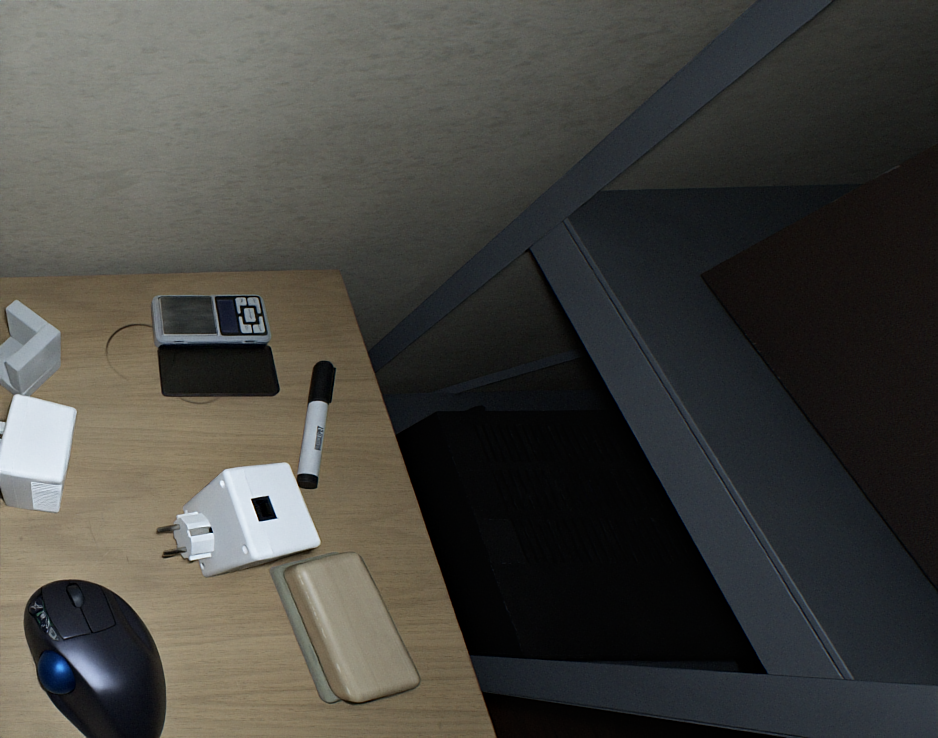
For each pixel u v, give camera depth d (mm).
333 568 329
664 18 305
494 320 610
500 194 430
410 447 655
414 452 648
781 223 386
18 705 336
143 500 394
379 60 325
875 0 298
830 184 426
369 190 423
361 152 389
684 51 324
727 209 394
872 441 280
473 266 478
